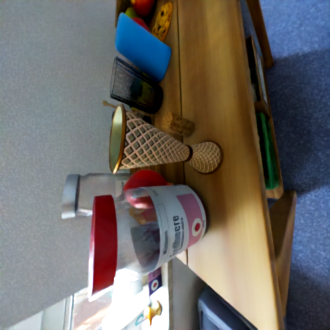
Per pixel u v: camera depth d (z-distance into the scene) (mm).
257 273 89
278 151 621
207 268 125
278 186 552
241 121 105
